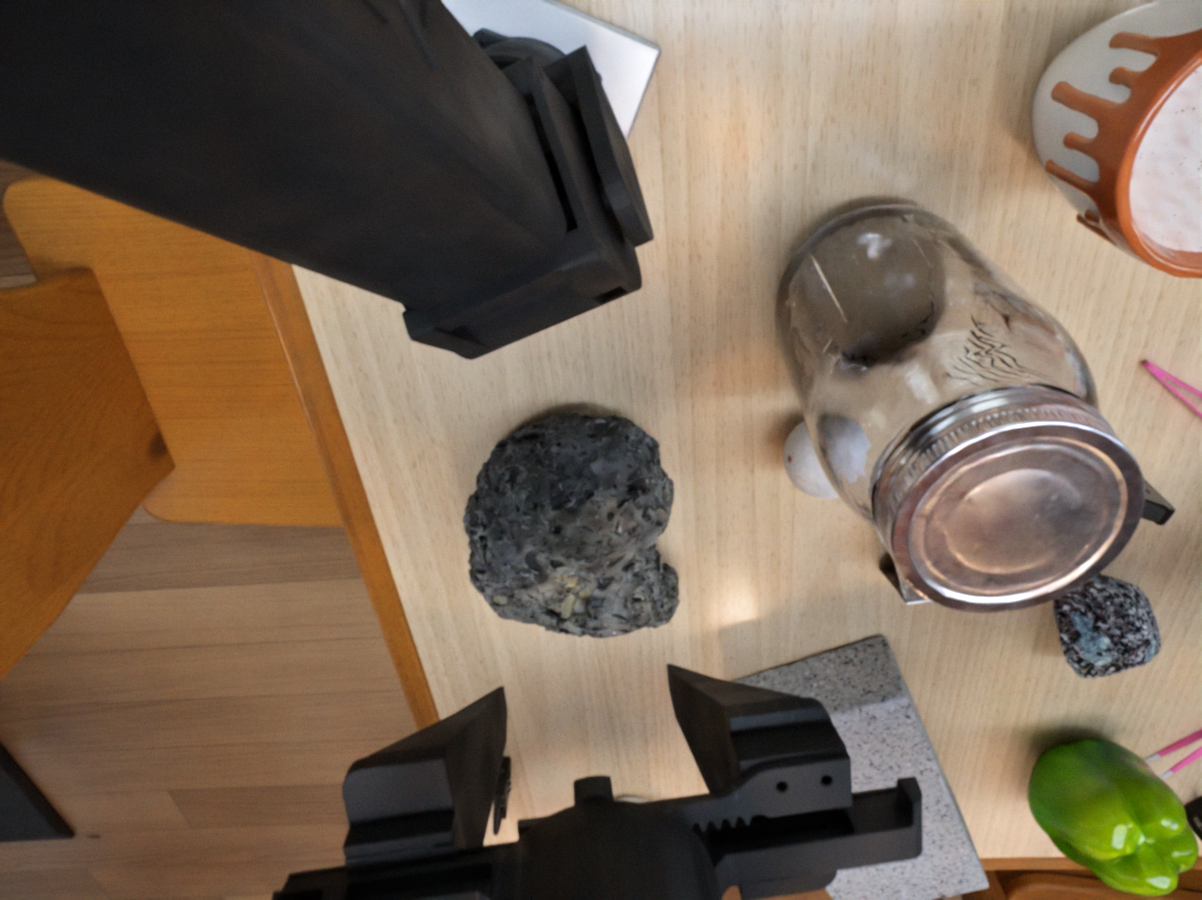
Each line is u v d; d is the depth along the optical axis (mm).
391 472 448
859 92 332
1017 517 229
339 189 142
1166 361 395
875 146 344
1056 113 285
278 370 751
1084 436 214
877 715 472
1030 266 371
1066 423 212
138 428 763
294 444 797
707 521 460
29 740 1819
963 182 351
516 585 430
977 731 555
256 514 848
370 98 122
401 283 194
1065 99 276
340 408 426
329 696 1705
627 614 433
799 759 206
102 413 720
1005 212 358
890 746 488
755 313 388
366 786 212
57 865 2110
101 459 723
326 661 1644
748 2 316
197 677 1684
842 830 212
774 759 207
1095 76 266
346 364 411
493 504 406
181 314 722
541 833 188
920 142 342
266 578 1521
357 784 212
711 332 395
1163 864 470
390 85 124
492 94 179
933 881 569
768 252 371
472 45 177
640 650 520
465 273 202
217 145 119
